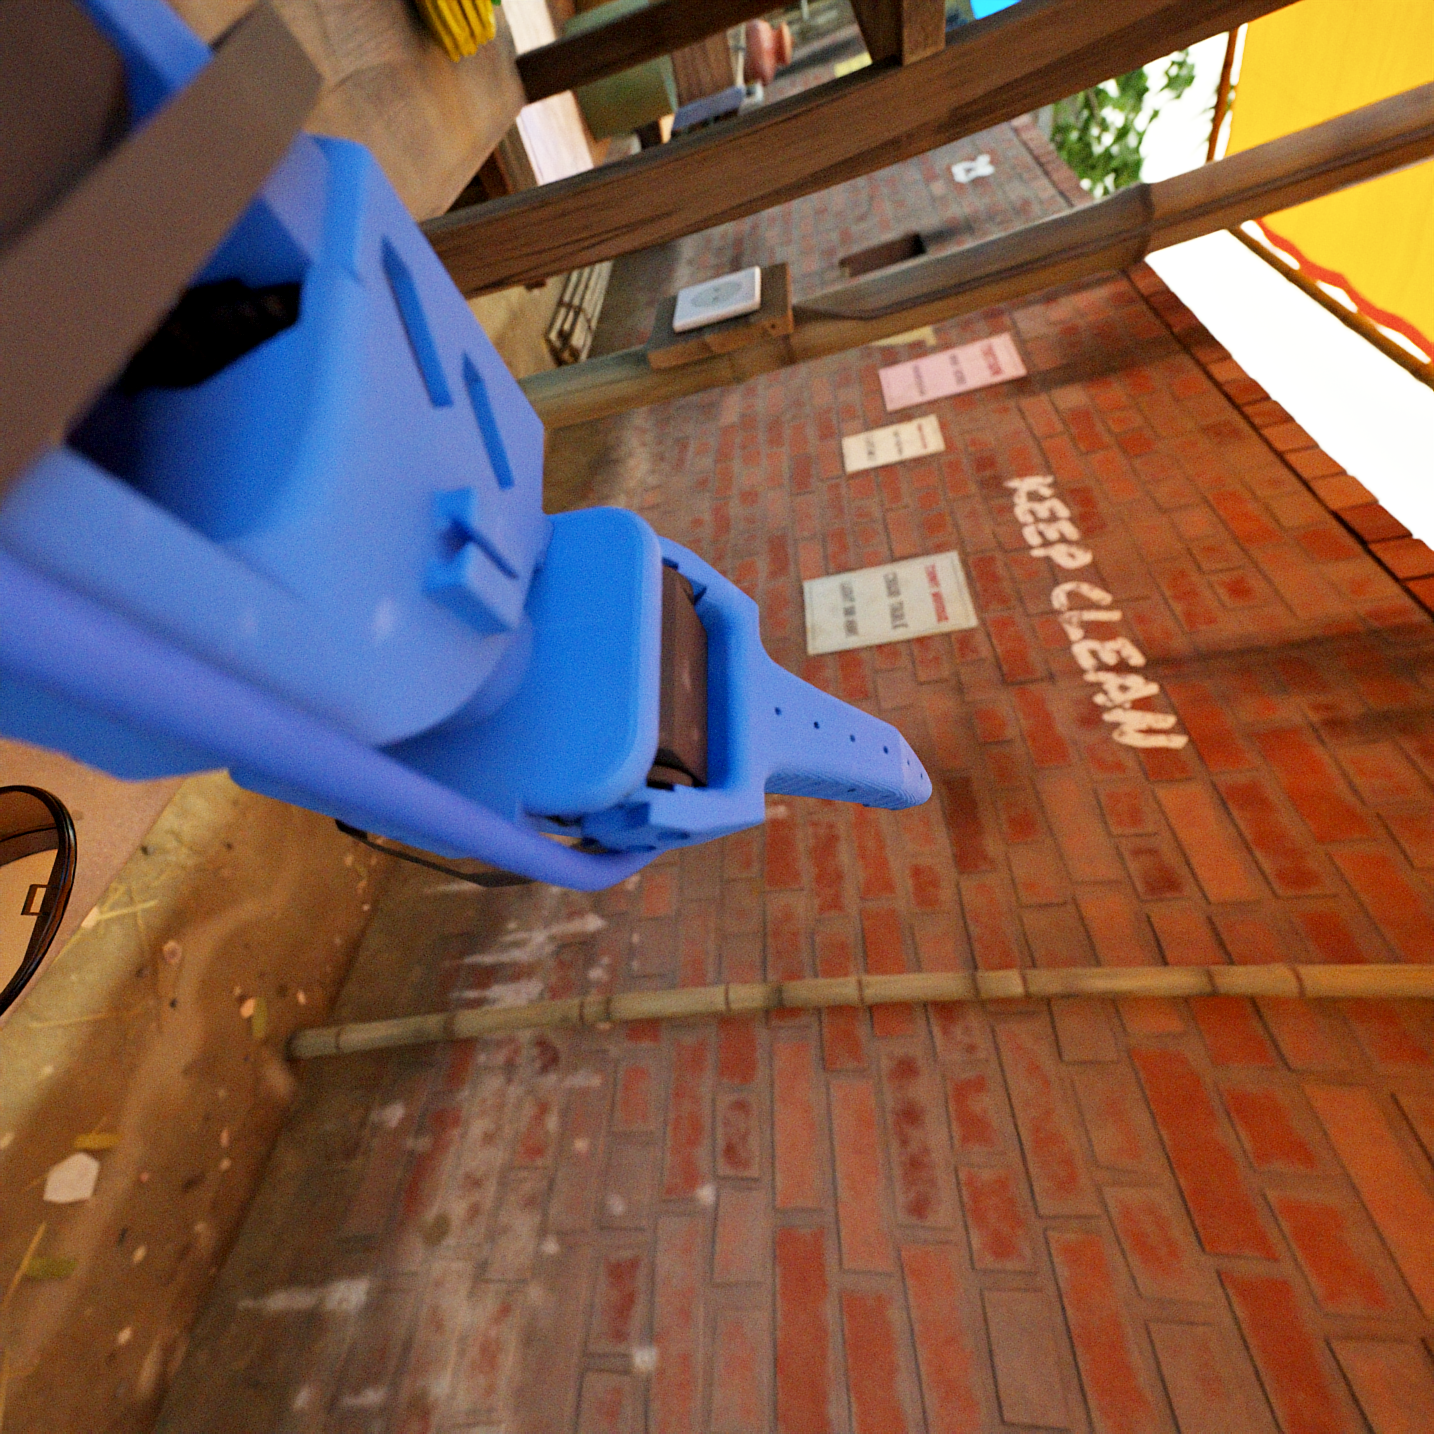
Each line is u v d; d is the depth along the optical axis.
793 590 2.079
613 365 0.794
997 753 1.543
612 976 1.433
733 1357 1.042
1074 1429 0.934
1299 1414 0.907
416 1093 1.392
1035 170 3.548
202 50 0.069
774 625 1.998
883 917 1.369
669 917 1.486
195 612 0.056
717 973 1.384
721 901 1.480
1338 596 1.595
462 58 0.741
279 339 0.073
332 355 0.073
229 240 0.075
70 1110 1.117
